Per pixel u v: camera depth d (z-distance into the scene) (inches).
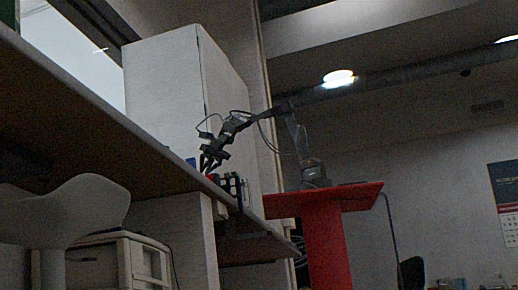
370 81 214.07
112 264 75.51
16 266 80.12
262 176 140.09
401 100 246.25
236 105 131.91
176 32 119.24
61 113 59.79
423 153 240.82
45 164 72.10
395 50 206.38
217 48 124.72
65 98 56.49
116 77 170.87
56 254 62.02
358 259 245.09
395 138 246.47
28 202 57.03
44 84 53.62
